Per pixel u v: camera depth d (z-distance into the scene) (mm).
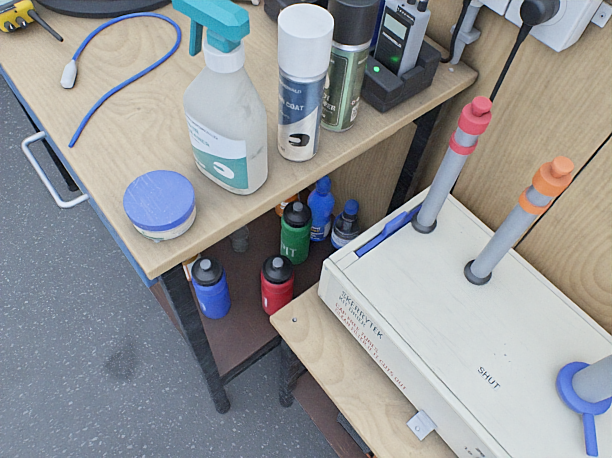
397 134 973
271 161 616
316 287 831
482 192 866
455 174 635
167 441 1214
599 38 575
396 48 629
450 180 645
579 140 664
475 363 643
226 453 1207
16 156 1667
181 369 1312
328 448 1227
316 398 1157
